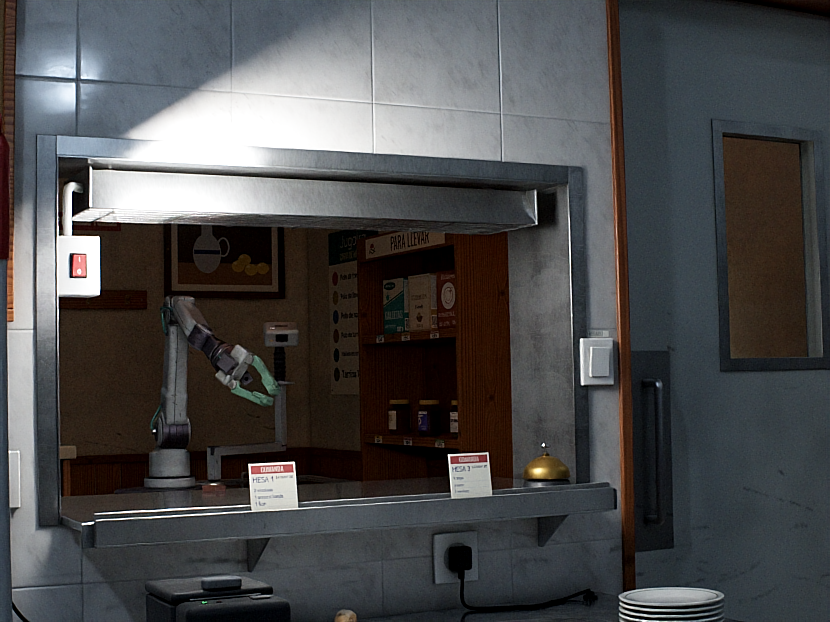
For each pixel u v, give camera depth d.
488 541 2.347
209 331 2.954
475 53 2.390
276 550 2.168
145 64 2.112
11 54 2.000
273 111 2.208
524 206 2.455
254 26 2.200
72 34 2.061
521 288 2.595
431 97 2.344
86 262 2.054
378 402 5.107
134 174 2.140
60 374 5.700
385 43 2.309
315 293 6.166
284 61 2.221
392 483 2.554
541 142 2.442
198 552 2.109
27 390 2.001
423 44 2.343
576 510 2.262
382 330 5.131
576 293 2.454
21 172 2.015
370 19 2.298
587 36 2.503
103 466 5.756
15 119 2.014
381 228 2.444
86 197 2.091
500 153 2.401
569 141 2.471
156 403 5.886
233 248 6.074
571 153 2.471
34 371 2.008
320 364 6.113
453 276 4.589
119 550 2.051
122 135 2.090
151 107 2.113
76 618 2.015
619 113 2.516
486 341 4.479
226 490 2.454
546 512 2.235
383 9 2.311
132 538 1.916
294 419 6.178
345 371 5.867
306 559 2.191
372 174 2.297
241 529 1.992
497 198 2.438
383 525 2.098
